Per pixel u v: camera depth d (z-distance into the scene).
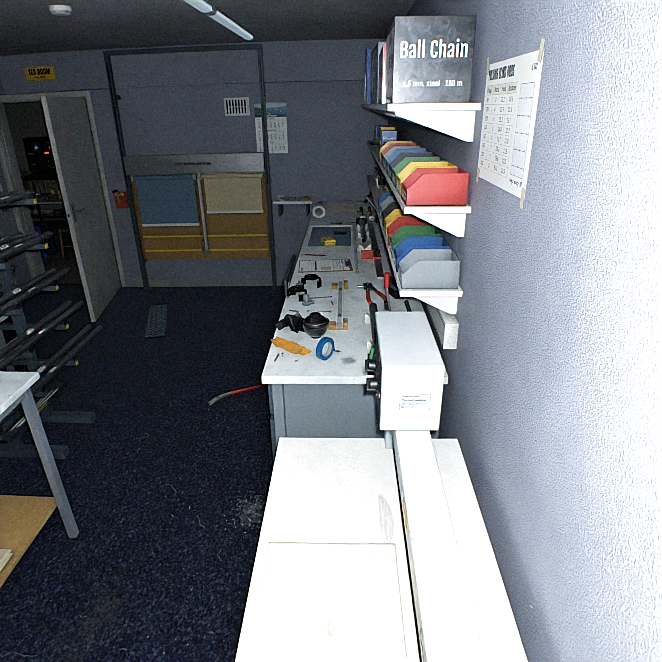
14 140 8.088
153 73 4.338
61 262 6.245
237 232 4.921
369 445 1.456
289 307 2.347
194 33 3.587
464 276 1.595
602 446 0.721
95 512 2.346
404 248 1.904
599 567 0.721
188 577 2.012
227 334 4.168
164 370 3.620
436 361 1.041
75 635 1.777
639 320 0.628
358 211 4.310
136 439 2.870
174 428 2.965
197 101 4.501
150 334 4.178
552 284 0.905
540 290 0.963
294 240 5.037
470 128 1.454
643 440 0.617
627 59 0.642
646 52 0.599
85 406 3.196
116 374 3.576
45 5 2.393
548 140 0.914
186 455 2.733
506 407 1.171
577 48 0.786
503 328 1.195
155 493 2.463
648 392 0.608
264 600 0.998
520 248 1.074
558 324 0.879
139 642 1.756
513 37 1.093
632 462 0.641
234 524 2.273
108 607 1.885
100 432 2.935
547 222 0.925
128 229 5.052
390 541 1.132
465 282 1.581
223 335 4.151
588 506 0.760
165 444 2.824
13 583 1.978
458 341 1.683
